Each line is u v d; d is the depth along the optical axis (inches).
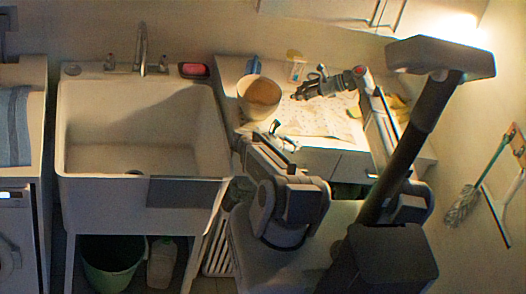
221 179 72.64
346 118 76.00
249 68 78.96
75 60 85.33
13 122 76.21
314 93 67.43
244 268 55.29
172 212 79.68
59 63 85.89
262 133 69.38
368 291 45.46
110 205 78.63
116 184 74.52
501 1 49.37
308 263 55.28
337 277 49.21
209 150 83.66
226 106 77.42
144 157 91.48
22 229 81.93
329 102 77.66
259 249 56.16
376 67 81.26
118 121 89.09
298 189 50.21
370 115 58.57
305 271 55.07
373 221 49.14
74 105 86.69
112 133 91.17
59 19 78.82
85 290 104.11
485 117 59.00
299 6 59.20
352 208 58.96
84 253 101.91
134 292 103.81
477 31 56.95
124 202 77.94
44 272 92.28
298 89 69.27
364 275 44.37
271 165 55.89
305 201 50.46
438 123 71.49
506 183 55.88
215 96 81.10
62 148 81.67
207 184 73.53
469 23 55.70
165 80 82.81
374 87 61.22
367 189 95.29
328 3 58.16
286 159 54.17
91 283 102.37
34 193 82.92
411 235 46.52
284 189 51.16
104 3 76.22
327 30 76.62
